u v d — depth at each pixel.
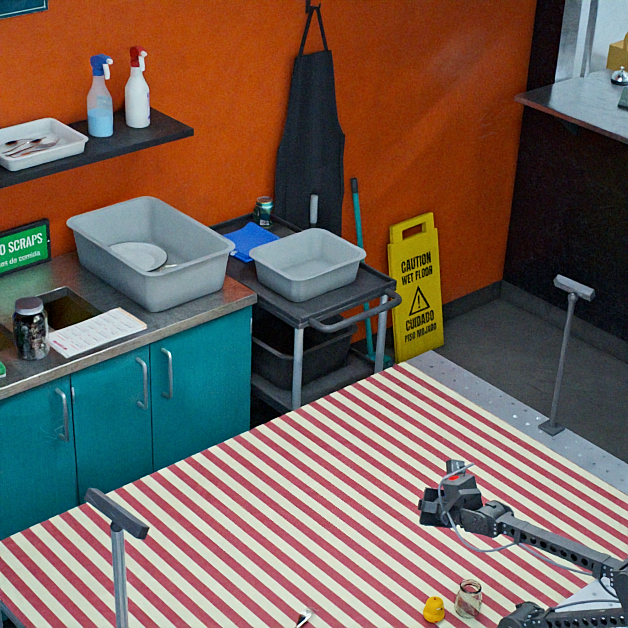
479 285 5.872
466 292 5.825
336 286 4.138
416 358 4.145
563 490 3.551
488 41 5.205
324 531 3.358
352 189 4.985
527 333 5.741
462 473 2.936
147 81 4.131
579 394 5.312
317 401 3.900
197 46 4.210
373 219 5.175
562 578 3.226
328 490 3.514
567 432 3.804
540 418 3.866
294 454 3.655
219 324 3.976
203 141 4.398
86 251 4.040
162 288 3.823
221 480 3.535
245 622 3.046
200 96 4.307
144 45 4.064
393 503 3.474
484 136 5.445
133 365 3.799
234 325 4.023
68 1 3.808
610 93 5.274
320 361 4.277
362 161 4.988
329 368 4.335
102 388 3.752
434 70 5.054
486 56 5.236
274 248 4.200
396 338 5.411
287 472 3.579
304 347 4.490
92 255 4.017
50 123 3.899
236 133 4.485
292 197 4.727
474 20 5.093
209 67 4.281
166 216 4.187
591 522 3.429
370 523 3.395
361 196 5.069
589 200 5.426
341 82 4.732
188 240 4.121
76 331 3.744
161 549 3.268
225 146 4.476
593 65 5.776
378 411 3.865
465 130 5.341
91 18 3.888
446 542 3.336
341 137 4.766
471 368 5.461
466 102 5.270
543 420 3.856
